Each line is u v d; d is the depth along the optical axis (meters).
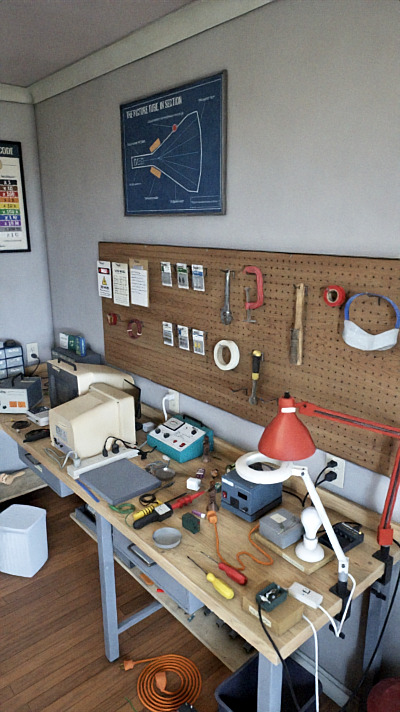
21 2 1.679
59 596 2.346
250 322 1.790
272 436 1.273
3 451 3.138
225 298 1.809
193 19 1.748
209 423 2.123
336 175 1.452
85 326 2.840
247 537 1.519
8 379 2.605
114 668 1.968
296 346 1.597
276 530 1.442
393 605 1.570
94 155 2.440
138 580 2.232
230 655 1.836
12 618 2.218
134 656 2.022
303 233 1.577
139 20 1.835
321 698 1.841
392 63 1.273
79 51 2.168
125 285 2.291
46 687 1.889
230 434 2.029
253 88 1.625
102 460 1.941
